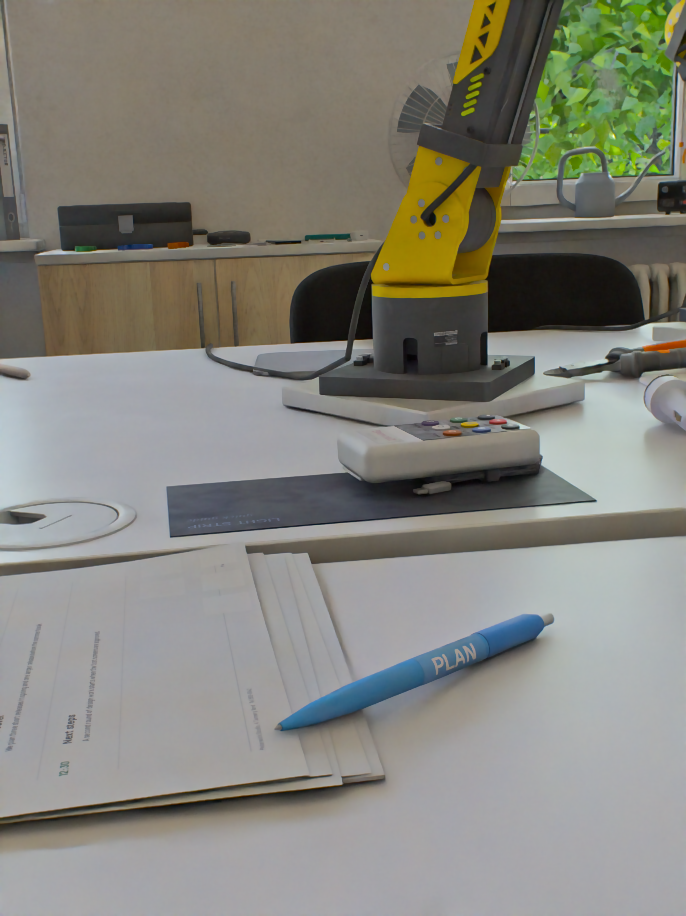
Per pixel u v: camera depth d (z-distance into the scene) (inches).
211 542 21.19
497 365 33.13
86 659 15.97
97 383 41.74
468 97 30.52
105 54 118.54
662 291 126.61
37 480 26.70
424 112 109.97
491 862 11.16
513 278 55.83
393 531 21.49
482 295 33.11
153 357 48.70
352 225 126.00
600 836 11.55
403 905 10.53
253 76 120.92
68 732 13.80
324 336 53.25
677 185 127.64
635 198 138.06
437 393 31.72
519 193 136.10
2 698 14.83
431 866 11.13
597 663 15.81
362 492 24.35
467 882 10.85
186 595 18.36
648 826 11.70
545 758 13.18
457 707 14.58
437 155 31.63
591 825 11.76
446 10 121.84
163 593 18.49
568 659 15.98
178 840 11.75
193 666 15.57
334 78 122.02
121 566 19.87
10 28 116.81
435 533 21.59
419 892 10.72
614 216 133.54
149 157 121.53
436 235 32.00
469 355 33.02
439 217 31.80
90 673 15.49
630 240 130.48
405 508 22.95
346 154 124.08
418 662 14.92
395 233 32.75
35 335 124.47
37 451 30.00
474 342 33.07
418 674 14.80
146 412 35.30
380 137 124.12
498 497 23.54
